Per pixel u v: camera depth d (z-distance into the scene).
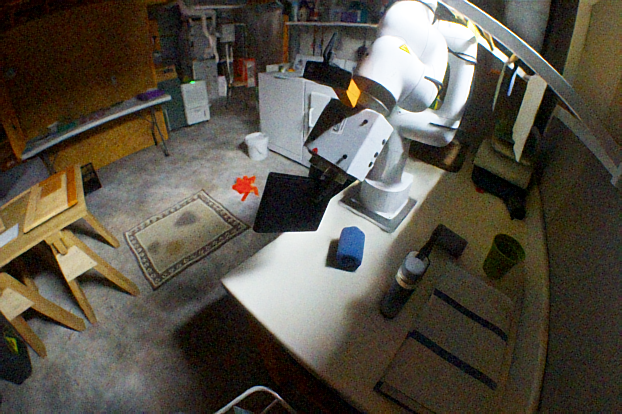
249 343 1.157
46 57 1.461
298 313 0.420
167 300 1.306
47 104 1.700
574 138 0.439
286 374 0.847
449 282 0.444
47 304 0.829
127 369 0.924
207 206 2.031
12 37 1.031
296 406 0.911
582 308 0.209
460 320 0.377
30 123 1.607
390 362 0.343
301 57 2.623
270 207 0.328
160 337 1.112
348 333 0.390
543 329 0.271
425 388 0.286
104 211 1.908
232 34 4.308
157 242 1.664
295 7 2.213
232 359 1.077
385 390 0.294
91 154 2.393
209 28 4.000
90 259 0.961
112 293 1.274
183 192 2.190
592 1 0.282
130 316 1.176
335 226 0.606
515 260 0.441
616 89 0.230
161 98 2.359
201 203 2.060
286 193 0.329
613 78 0.240
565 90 0.212
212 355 1.081
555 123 0.636
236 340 1.164
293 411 0.296
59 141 1.641
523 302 0.395
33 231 0.720
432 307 0.401
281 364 0.709
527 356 0.268
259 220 0.334
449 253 0.512
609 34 0.235
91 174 2.273
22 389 0.581
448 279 0.450
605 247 0.207
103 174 2.438
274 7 5.731
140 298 1.286
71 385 0.746
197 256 1.592
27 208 0.785
